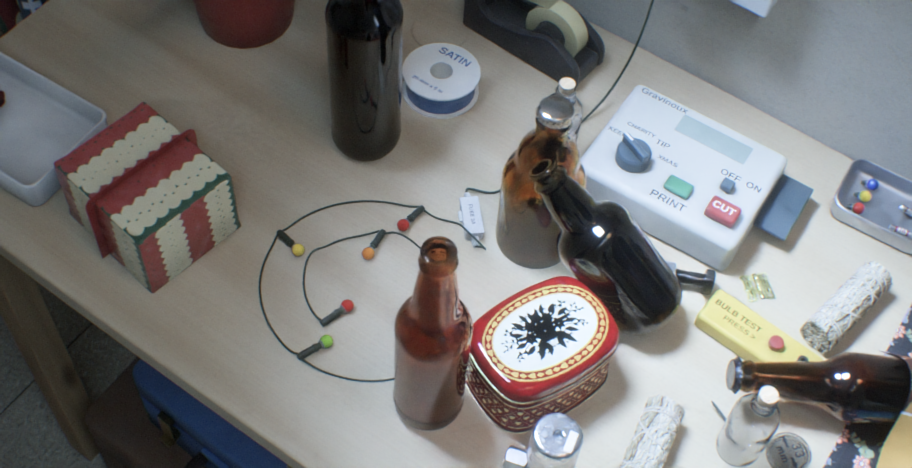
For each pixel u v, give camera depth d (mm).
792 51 1134
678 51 1229
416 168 1142
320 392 998
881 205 1136
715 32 1179
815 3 1077
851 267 1095
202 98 1184
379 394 999
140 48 1222
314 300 1051
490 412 982
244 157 1142
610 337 957
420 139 1164
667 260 1091
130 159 1034
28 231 1081
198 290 1052
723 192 1082
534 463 906
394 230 1099
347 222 1102
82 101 1132
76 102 1141
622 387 1012
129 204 1005
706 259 1079
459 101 1173
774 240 1110
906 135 1116
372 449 969
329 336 1017
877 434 992
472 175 1140
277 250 1080
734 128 1190
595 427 989
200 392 996
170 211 1003
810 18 1092
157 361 1012
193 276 1060
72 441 1716
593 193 1108
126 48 1221
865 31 1063
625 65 1175
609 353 957
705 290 1056
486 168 1146
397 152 1153
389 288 1061
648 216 1084
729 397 1010
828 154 1175
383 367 1014
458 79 1173
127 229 990
